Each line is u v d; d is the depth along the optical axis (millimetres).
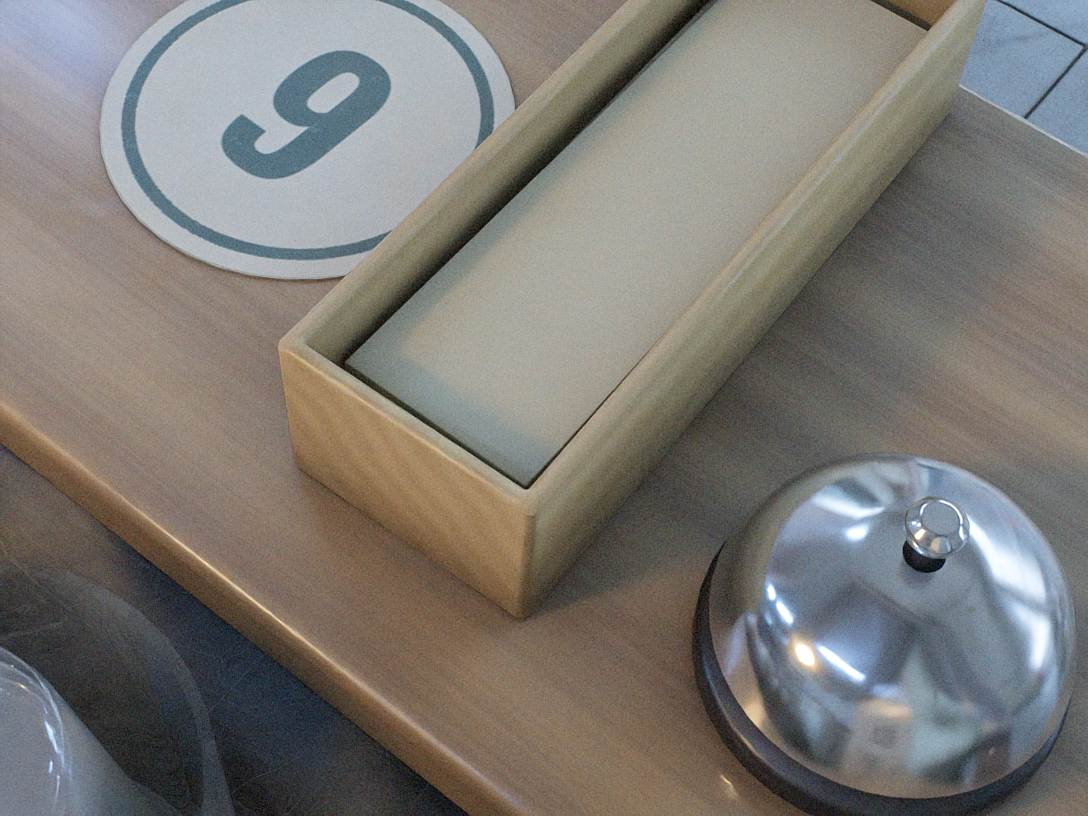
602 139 438
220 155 476
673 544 416
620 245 420
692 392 418
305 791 568
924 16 471
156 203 466
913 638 353
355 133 482
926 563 358
